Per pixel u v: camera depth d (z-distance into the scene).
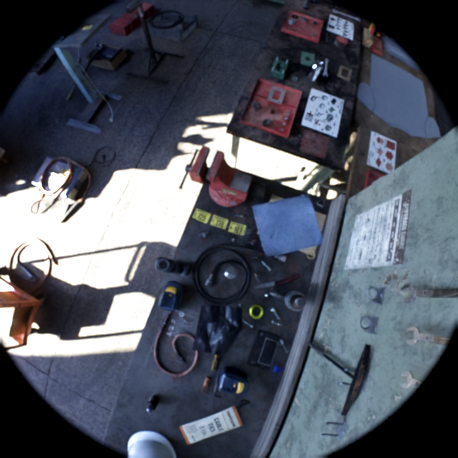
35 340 1.619
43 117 2.125
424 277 0.418
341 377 0.555
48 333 1.641
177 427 0.812
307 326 0.840
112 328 1.679
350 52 1.342
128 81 2.246
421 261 0.442
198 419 0.823
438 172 0.458
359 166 1.124
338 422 0.475
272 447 0.808
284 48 1.315
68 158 1.827
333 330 0.692
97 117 2.127
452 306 0.320
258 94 1.198
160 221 1.893
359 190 1.092
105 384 1.573
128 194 1.942
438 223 0.423
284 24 1.378
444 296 0.310
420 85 1.378
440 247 0.399
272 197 1.052
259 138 1.142
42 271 1.758
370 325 0.529
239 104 1.190
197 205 1.036
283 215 1.031
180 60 2.333
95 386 1.564
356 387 0.459
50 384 1.537
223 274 0.966
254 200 1.050
